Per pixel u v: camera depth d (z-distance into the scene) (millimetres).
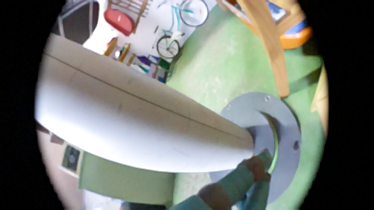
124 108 101
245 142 251
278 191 191
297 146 189
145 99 118
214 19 1131
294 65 268
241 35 645
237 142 221
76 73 70
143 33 1824
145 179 718
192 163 157
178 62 1867
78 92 71
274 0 115
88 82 79
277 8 208
